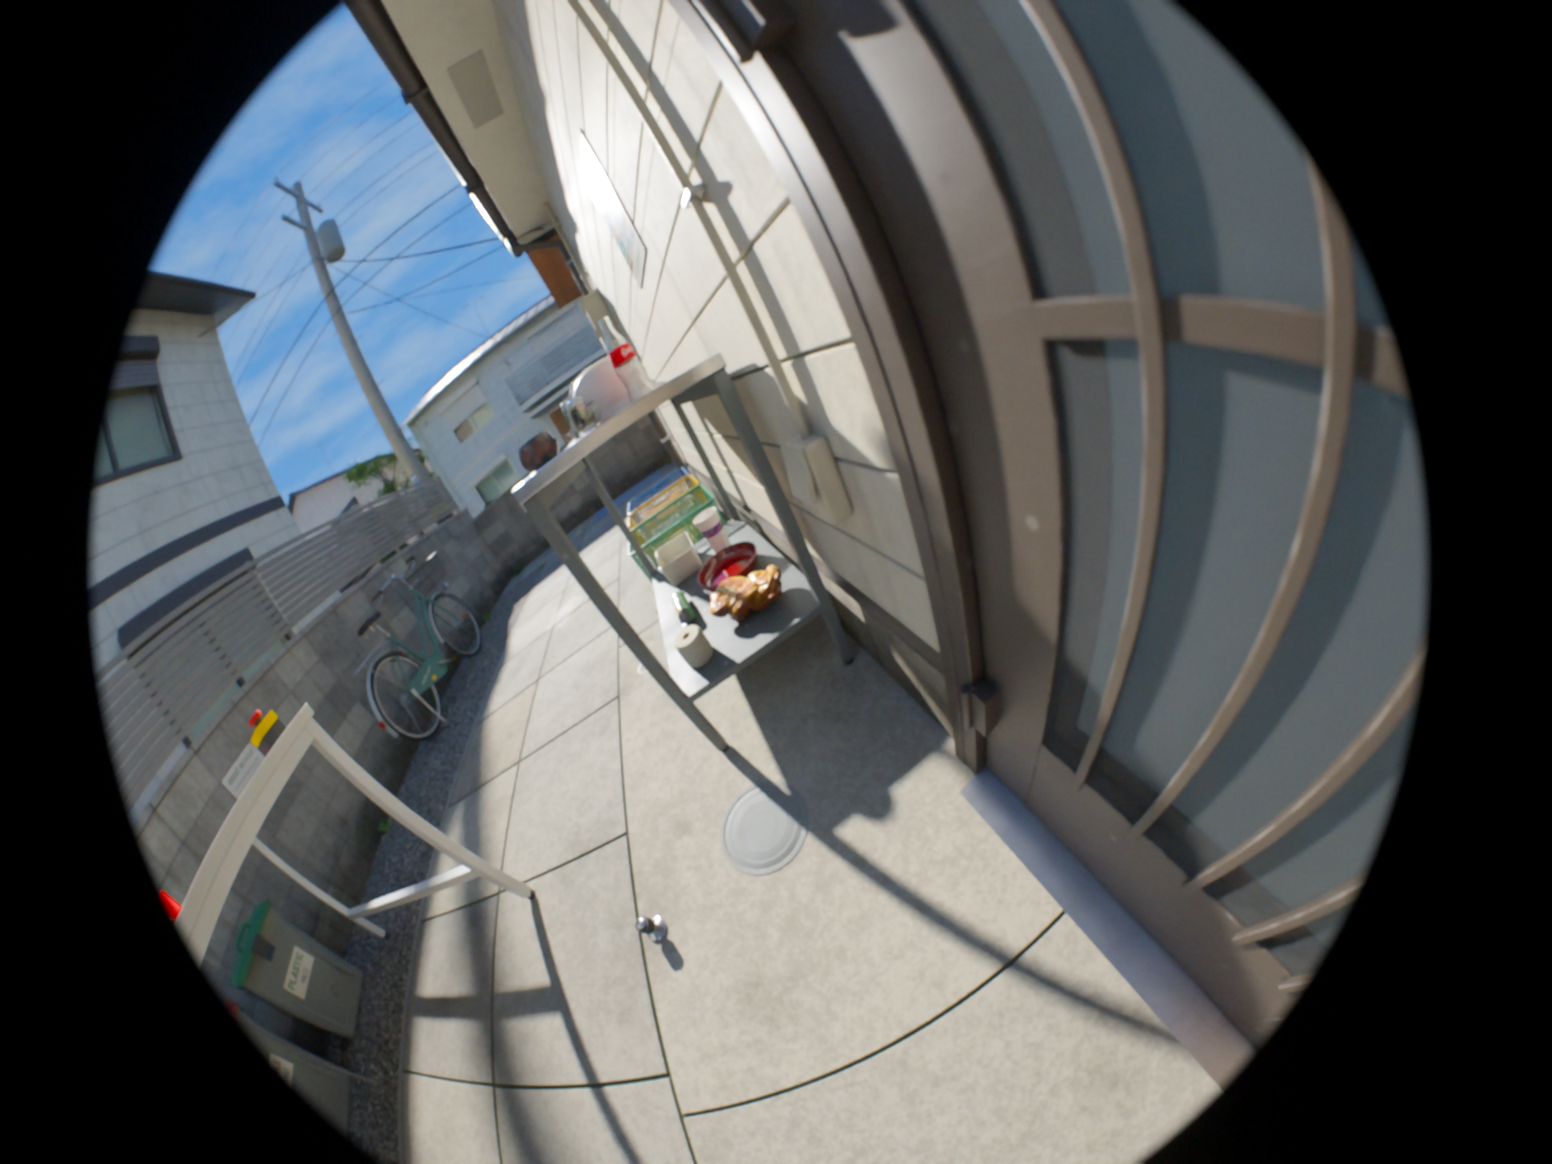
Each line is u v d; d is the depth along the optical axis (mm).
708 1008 446
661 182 435
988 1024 265
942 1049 265
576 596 2628
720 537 1290
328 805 1043
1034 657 341
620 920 656
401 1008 421
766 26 114
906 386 293
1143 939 218
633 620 1850
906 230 207
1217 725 126
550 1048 387
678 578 1358
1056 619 285
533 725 1515
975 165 129
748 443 712
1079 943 285
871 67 118
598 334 2104
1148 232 75
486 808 1170
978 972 341
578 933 647
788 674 1087
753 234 353
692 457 2327
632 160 453
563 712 1486
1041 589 290
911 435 327
